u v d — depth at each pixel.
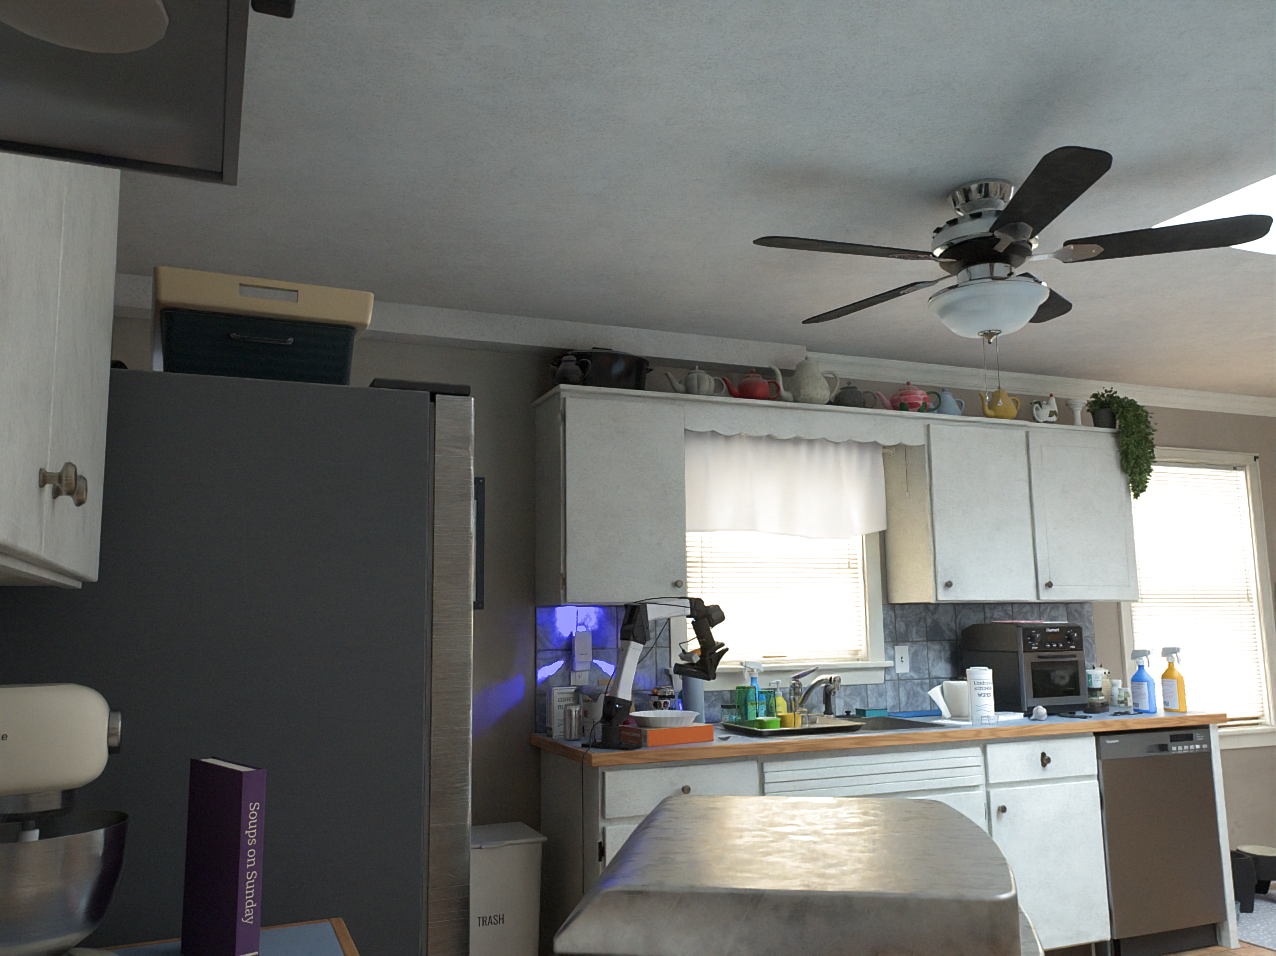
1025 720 4.004
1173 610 5.105
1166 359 4.622
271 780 1.486
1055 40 2.043
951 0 1.904
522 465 3.881
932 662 4.477
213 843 1.258
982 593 4.236
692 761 3.333
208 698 1.468
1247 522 5.389
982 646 4.311
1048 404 4.666
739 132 2.403
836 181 2.681
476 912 3.281
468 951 1.565
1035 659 4.126
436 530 1.626
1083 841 3.882
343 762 1.527
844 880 1.388
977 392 4.787
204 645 1.475
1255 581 5.336
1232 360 4.660
